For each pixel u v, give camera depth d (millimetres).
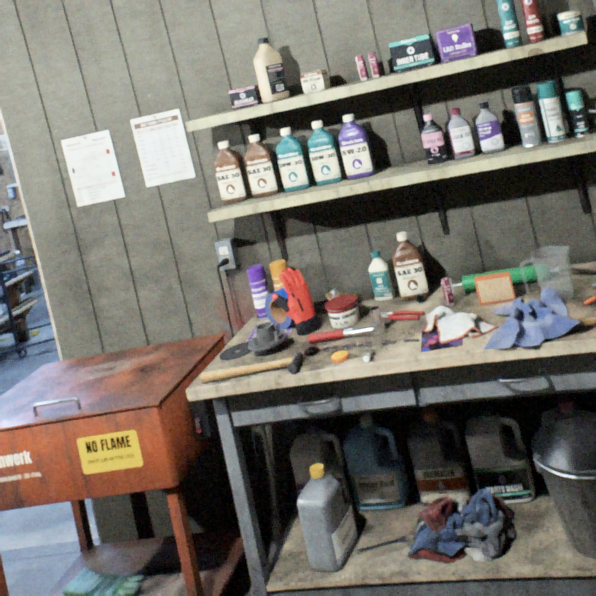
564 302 2298
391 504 2595
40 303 8074
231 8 2819
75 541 3387
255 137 2706
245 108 2607
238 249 2919
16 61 3054
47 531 3530
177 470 2393
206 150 2906
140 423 2386
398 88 2701
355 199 2786
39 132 3066
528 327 2114
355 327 2484
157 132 2941
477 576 2228
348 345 2329
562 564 2191
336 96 2516
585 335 2044
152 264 3013
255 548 2385
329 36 2741
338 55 2741
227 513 3045
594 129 2526
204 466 3049
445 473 2537
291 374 2236
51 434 2463
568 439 2393
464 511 2370
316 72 2590
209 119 2634
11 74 3065
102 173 3016
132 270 3042
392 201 2753
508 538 2338
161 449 2377
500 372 2144
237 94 2687
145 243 3010
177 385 2474
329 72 2759
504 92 2615
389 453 2665
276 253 2884
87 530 3019
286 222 2860
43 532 3532
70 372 2852
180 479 2400
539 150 2378
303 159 2667
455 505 2431
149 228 2999
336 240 2821
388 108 2718
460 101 2654
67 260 3099
